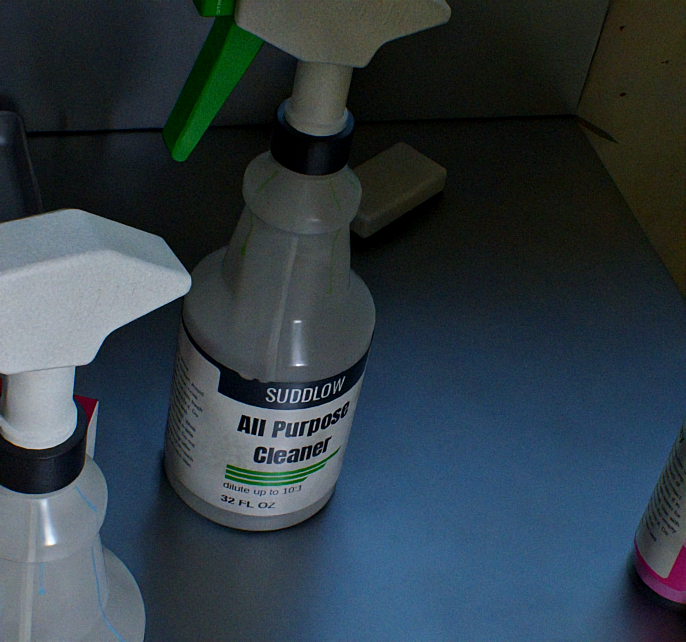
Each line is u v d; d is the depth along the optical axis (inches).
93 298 19.75
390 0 25.65
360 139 42.11
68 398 20.91
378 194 38.99
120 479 32.43
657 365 37.59
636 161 47.23
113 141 40.35
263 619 30.51
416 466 34.02
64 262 19.13
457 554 32.46
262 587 31.06
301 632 30.44
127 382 34.41
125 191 39.01
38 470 21.12
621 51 44.18
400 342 36.72
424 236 39.63
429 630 30.96
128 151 40.16
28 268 18.92
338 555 31.94
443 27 41.18
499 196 41.31
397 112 42.69
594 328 38.18
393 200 38.93
